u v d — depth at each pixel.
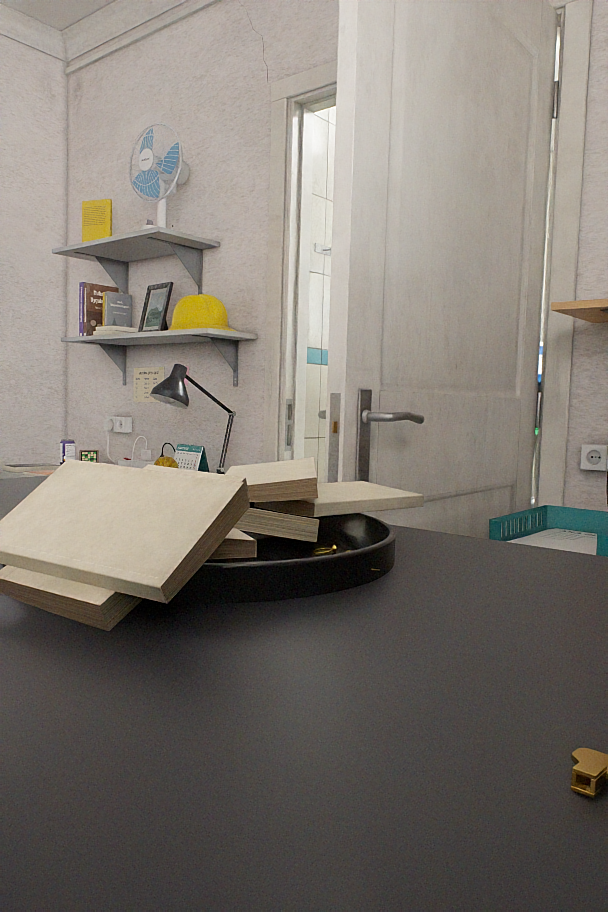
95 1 3.012
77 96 3.345
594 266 1.878
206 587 0.538
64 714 0.345
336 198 1.253
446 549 0.773
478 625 0.506
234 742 0.322
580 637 0.486
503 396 1.809
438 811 0.272
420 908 0.219
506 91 1.698
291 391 2.615
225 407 2.629
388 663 0.426
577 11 1.868
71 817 0.261
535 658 0.442
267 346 2.621
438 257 1.497
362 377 1.300
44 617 0.495
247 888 0.226
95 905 0.216
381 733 0.335
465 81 1.534
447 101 1.479
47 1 3.023
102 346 3.101
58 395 3.480
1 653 0.424
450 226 1.528
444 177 1.492
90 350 3.363
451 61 1.480
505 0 1.651
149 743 0.319
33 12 3.113
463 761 0.311
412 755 0.315
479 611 0.541
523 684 0.400
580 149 1.877
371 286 1.302
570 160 1.895
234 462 2.774
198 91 2.818
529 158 1.845
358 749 0.319
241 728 0.336
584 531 1.743
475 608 0.549
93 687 0.378
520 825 0.264
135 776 0.290
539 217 1.906
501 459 1.825
